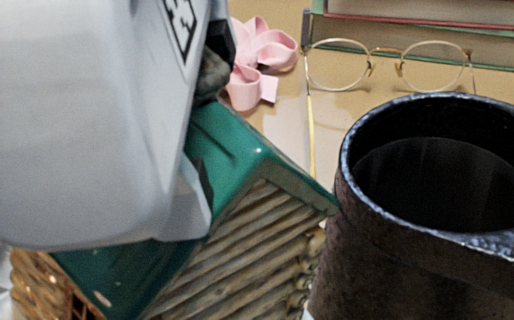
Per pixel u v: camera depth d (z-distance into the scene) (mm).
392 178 549
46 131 200
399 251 454
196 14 267
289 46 794
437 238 438
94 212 211
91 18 187
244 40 778
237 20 780
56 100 196
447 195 559
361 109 757
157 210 215
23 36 190
